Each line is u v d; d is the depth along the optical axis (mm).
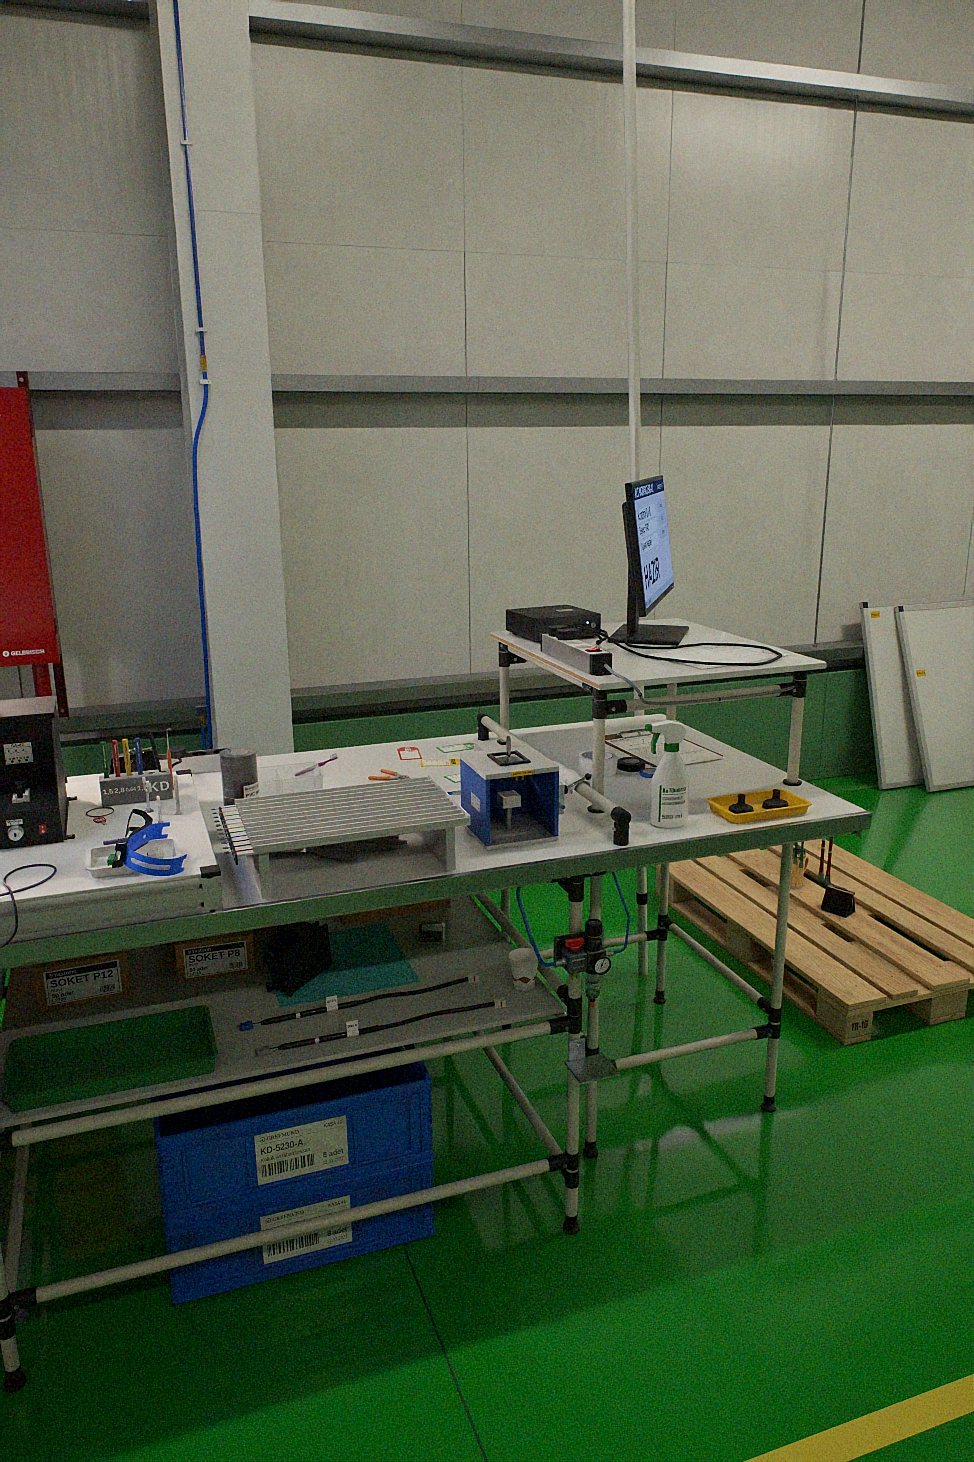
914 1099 2952
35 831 2077
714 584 5330
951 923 3697
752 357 5082
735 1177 2648
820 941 3575
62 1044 2189
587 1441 1954
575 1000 2298
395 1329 2205
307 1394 2056
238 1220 2260
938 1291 2288
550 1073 3091
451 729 4904
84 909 1879
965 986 3331
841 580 5591
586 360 4800
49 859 2012
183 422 4282
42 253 3964
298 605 4632
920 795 5453
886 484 5535
